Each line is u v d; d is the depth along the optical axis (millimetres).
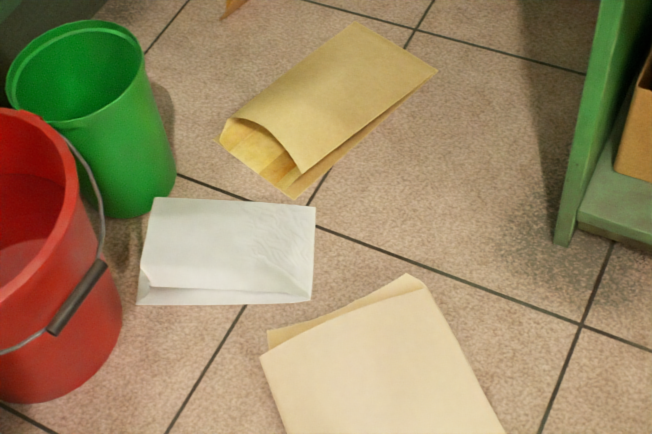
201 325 921
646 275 889
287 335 889
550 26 1110
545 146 1000
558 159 987
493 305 891
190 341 912
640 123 809
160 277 914
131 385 891
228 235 951
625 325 860
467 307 894
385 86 1067
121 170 935
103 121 863
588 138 764
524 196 964
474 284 908
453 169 998
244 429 848
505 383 841
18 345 729
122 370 902
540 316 877
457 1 1158
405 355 838
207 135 1077
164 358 904
